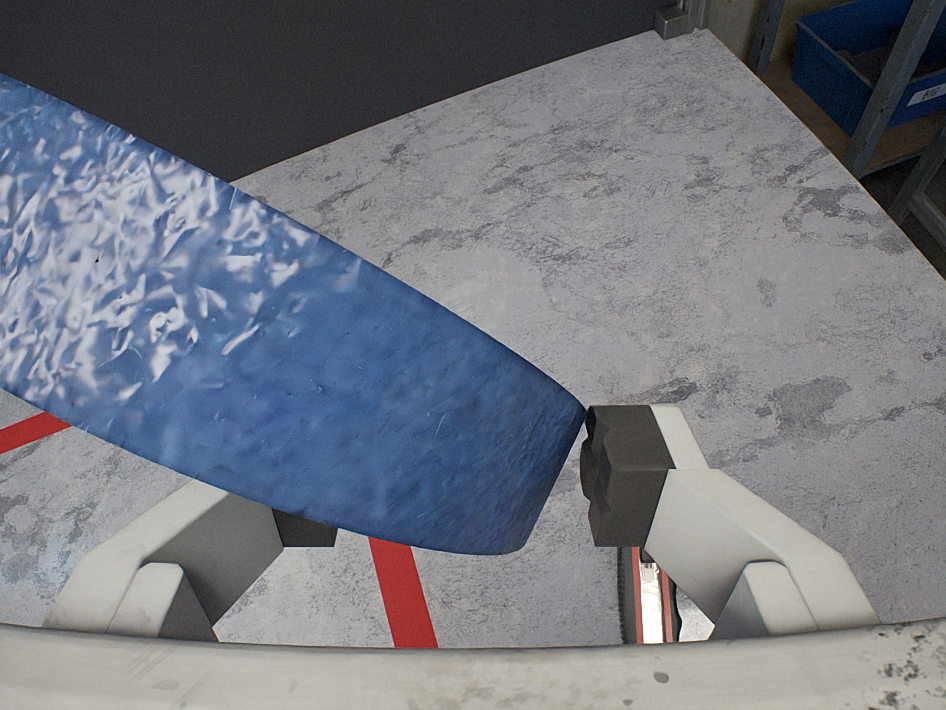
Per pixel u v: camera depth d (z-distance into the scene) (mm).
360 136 660
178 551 67
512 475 69
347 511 54
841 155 1172
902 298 447
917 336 429
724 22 1264
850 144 1109
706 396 440
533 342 490
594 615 382
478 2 573
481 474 64
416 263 554
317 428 51
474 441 62
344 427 52
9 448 540
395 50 591
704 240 508
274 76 572
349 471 53
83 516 488
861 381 422
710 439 424
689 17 628
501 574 406
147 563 63
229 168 648
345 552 433
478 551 69
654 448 82
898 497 378
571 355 478
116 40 487
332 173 638
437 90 650
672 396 445
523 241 543
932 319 433
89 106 528
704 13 628
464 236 559
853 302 453
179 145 601
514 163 594
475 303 520
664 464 79
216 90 563
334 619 411
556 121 613
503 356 61
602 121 602
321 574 428
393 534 57
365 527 55
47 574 467
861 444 400
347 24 551
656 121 588
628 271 507
